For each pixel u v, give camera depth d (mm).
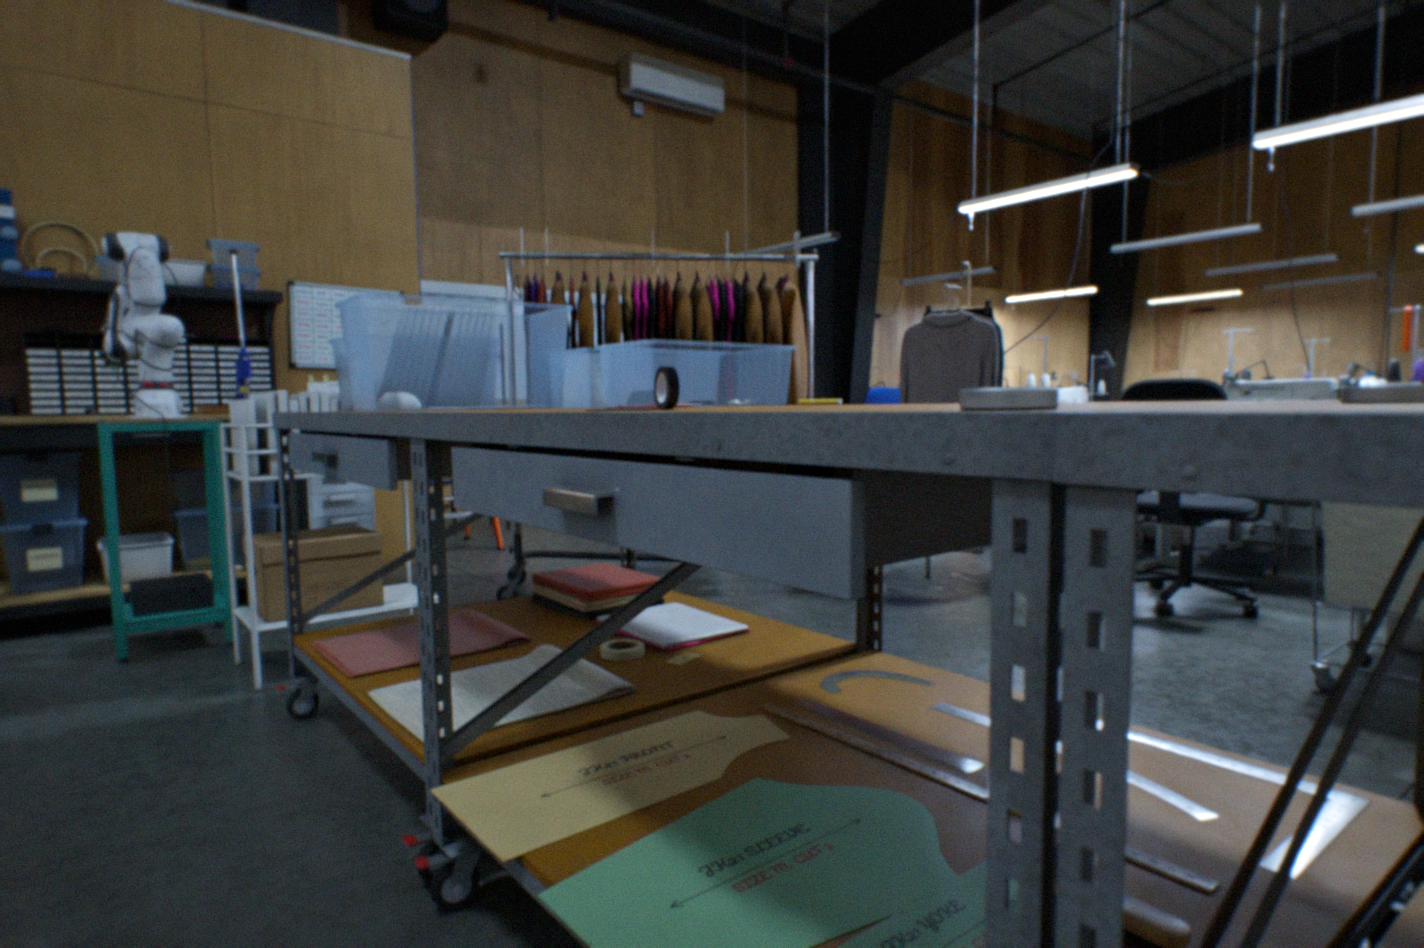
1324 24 10141
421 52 6692
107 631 3524
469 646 2317
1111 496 505
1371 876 1170
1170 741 1639
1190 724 2368
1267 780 1466
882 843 1272
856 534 689
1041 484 552
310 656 2315
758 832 1309
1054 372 11608
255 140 4311
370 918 1518
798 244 4160
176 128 4099
